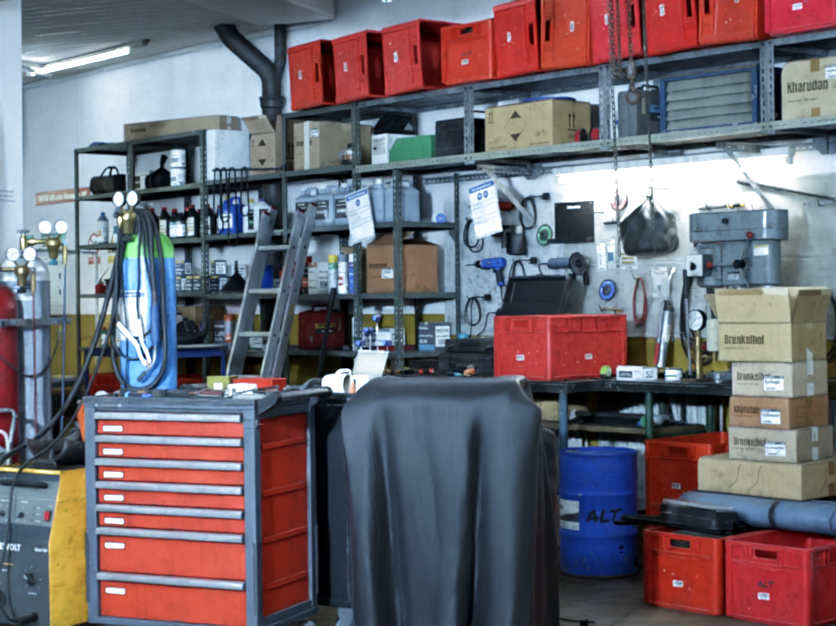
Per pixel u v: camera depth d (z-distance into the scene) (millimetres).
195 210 11106
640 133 8103
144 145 11614
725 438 8017
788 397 6759
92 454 5758
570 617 6568
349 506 5665
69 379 12185
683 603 6664
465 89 8943
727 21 7488
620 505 7467
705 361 8320
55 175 13376
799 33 7273
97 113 12864
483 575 5608
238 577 5544
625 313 8771
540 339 7967
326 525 6040
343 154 9871
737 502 6835
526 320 8025
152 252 6411
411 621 5629
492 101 9490
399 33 9187
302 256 9921
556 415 8460
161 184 11427
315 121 10002
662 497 7590
